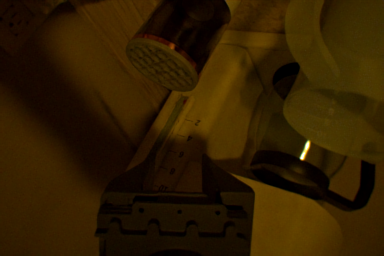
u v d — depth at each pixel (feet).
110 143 2.263
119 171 2.375
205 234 0.600
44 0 1.558
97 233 0.585
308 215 1.118
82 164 2.089
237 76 1.670
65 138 1.957
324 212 1.160
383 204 1.899
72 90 1.949
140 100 2.447
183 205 0.605
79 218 2.130
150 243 0.588
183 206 0.605
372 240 1.808
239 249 0.593
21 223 1.791
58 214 1.989
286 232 1.098
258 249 1.097
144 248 0.589
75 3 1.761
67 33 1.866
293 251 1.061
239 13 1.724
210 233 0.604
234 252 0.593
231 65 1.669
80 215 2.134
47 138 1.857
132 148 2.453
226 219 0.609
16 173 1.730
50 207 1.935
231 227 0.591
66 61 1.887
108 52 2.132
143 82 2.260
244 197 0.668
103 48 2.093
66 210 2.035
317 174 1.387
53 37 1.798
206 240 0.591
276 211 1.153
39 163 1.836
